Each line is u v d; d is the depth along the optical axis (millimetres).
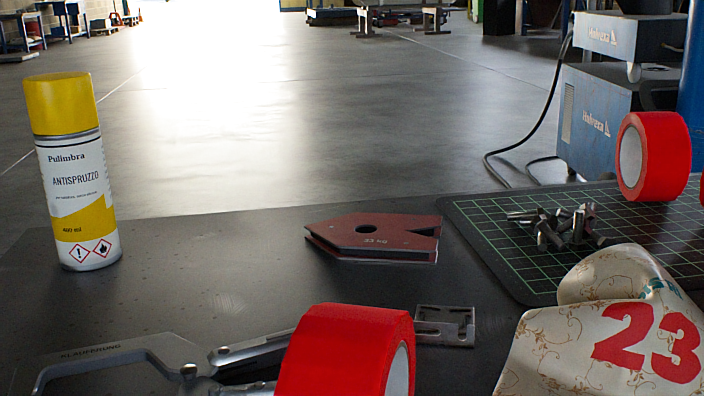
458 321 523
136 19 19047
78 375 470
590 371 429
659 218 720
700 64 2175
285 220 765
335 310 332
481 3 14034
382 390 293
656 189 728
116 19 17552
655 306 415
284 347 468
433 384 446
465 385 443
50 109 585
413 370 379
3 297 595
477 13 14132
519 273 601
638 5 2669
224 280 615
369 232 705
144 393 447
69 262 641
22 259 680
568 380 434
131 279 624
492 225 719
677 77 2696
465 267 624
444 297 567
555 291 564
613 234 681
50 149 598
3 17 10850
